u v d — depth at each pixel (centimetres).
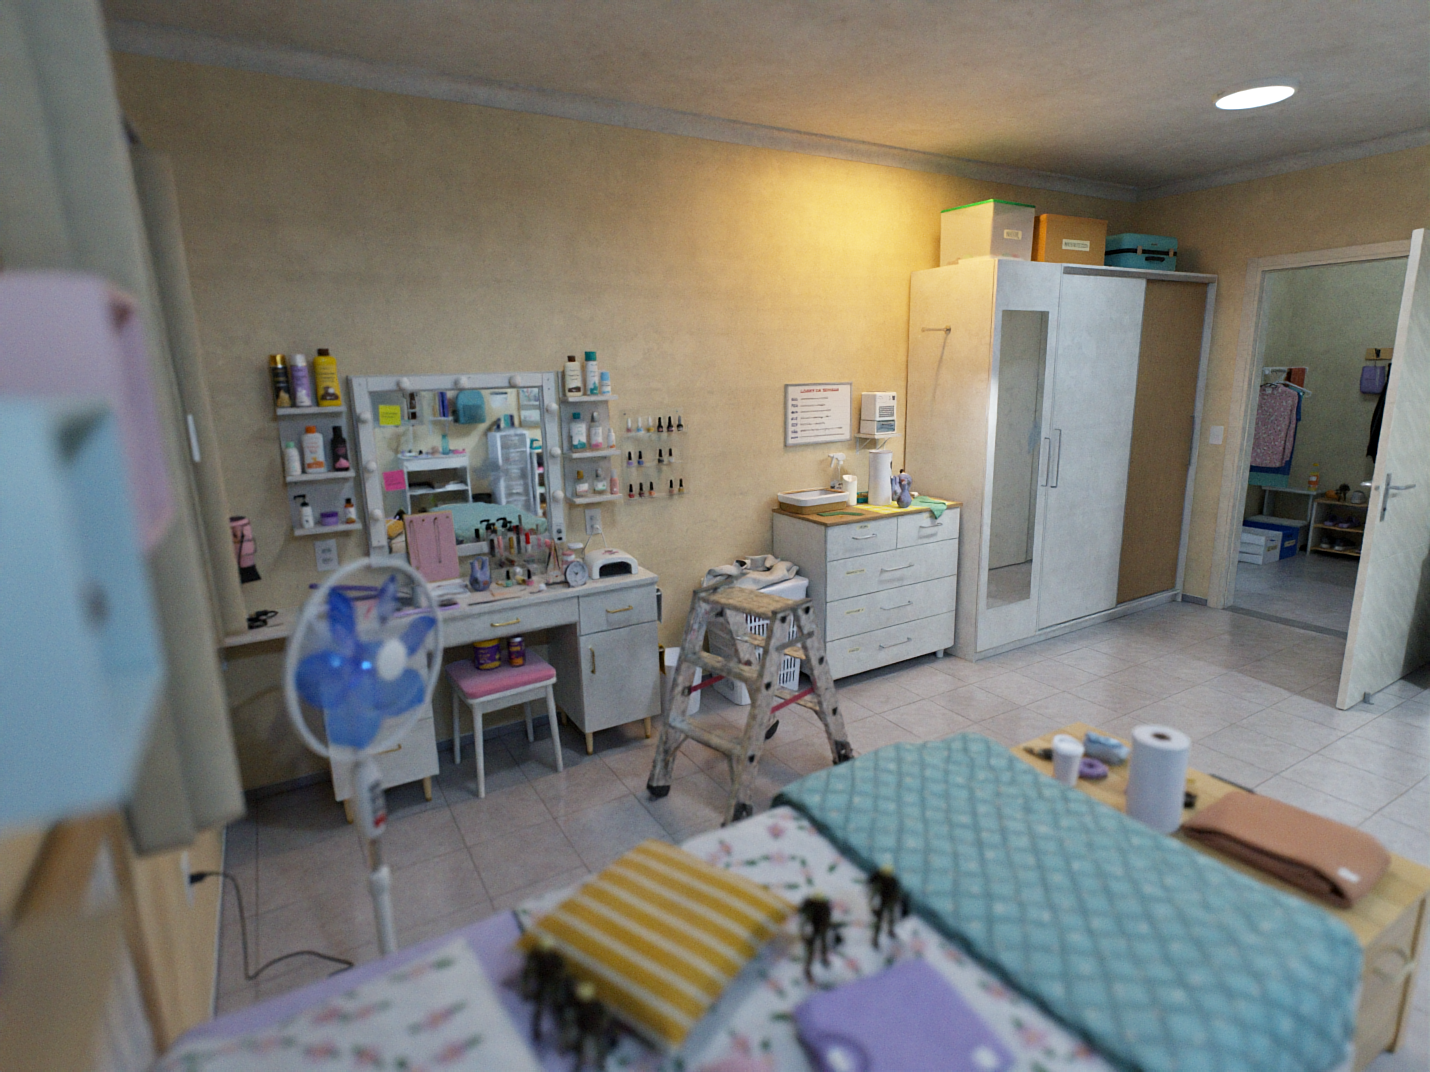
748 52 270.9
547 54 268.8
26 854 90.9
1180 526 505.8
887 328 420.7
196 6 228.6
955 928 142.0
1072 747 210.7
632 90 305.5
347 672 149.3
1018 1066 116.1
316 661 157.6
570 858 258.0
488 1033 111.9
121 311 103.7
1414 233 309.7
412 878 249.5
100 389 81.9
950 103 329.0
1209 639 444.6
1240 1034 115.6
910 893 151.7
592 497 337.3
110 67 112.8
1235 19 252.7
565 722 353.7
